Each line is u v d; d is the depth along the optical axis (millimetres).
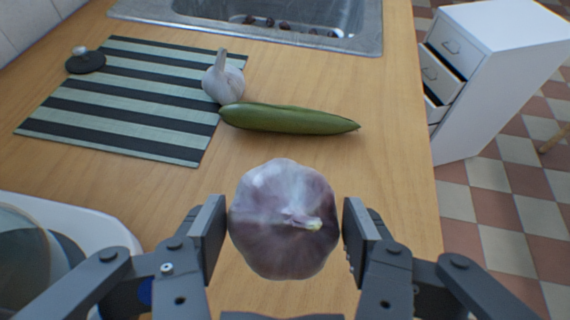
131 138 359
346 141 374
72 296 76
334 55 485
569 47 998
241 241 130
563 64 2076
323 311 256
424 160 361
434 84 1099
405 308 67
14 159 337
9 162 334
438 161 1413
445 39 1051
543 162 1528
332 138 376
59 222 253
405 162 358
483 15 1025
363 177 342
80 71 421
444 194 1386
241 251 135
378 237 105
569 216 1343
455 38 1010
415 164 357
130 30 505
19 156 339
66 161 338
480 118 1202
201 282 74
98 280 81
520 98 1173
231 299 258
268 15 863
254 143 366
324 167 348
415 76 461
